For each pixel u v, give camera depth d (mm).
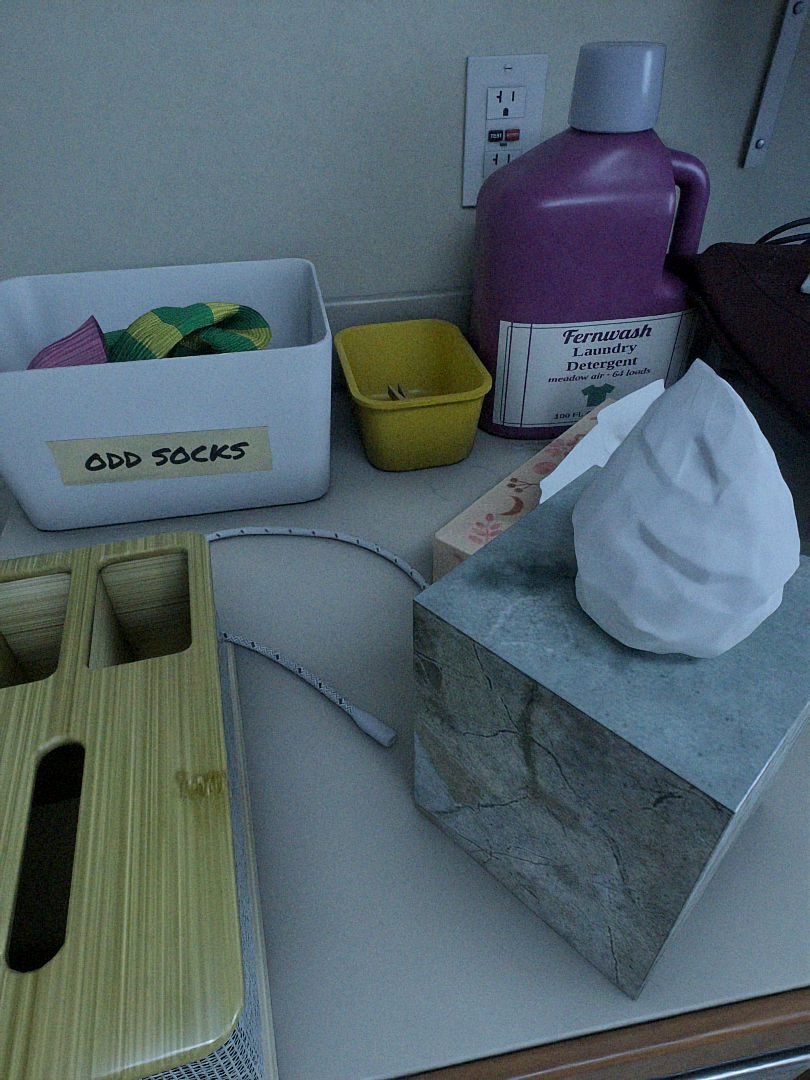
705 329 769
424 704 311
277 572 518
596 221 531
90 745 294
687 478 211
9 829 267
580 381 615
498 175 564
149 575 402
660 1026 298
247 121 590
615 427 473
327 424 541
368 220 656
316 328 582
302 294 637
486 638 259
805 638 258
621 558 227
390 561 526
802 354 505
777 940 323
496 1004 305
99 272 604
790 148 685
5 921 242
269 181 621
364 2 555
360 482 605
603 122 518
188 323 529
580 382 616
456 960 318
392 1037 296
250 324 579
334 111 597
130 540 397
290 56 568
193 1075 238
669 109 643
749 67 634
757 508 205
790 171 699
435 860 352
